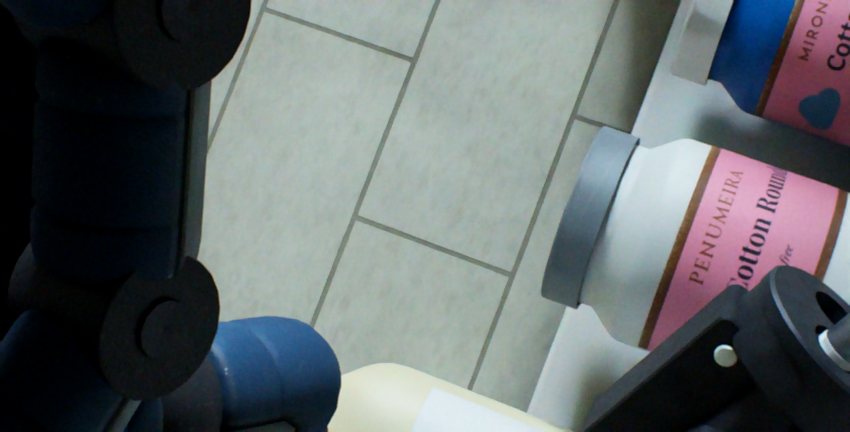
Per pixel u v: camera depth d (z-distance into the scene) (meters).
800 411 0.310
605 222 0.504
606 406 0.342
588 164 0.509
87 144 0.141
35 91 0.157
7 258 0.160
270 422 0.182
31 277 0.151
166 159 0.143
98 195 0.142
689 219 0.492
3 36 0.152
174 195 0.145
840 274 0.482
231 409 0.177
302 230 0.647
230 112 0.660
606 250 0.505
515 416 0.530
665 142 0.601
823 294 0.336
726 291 0.335
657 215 0.494
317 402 0.188
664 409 0.332
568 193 0.630
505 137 0.638
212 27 0.143
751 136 0.596
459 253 0.634
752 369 0.314
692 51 0.536
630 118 0.630
